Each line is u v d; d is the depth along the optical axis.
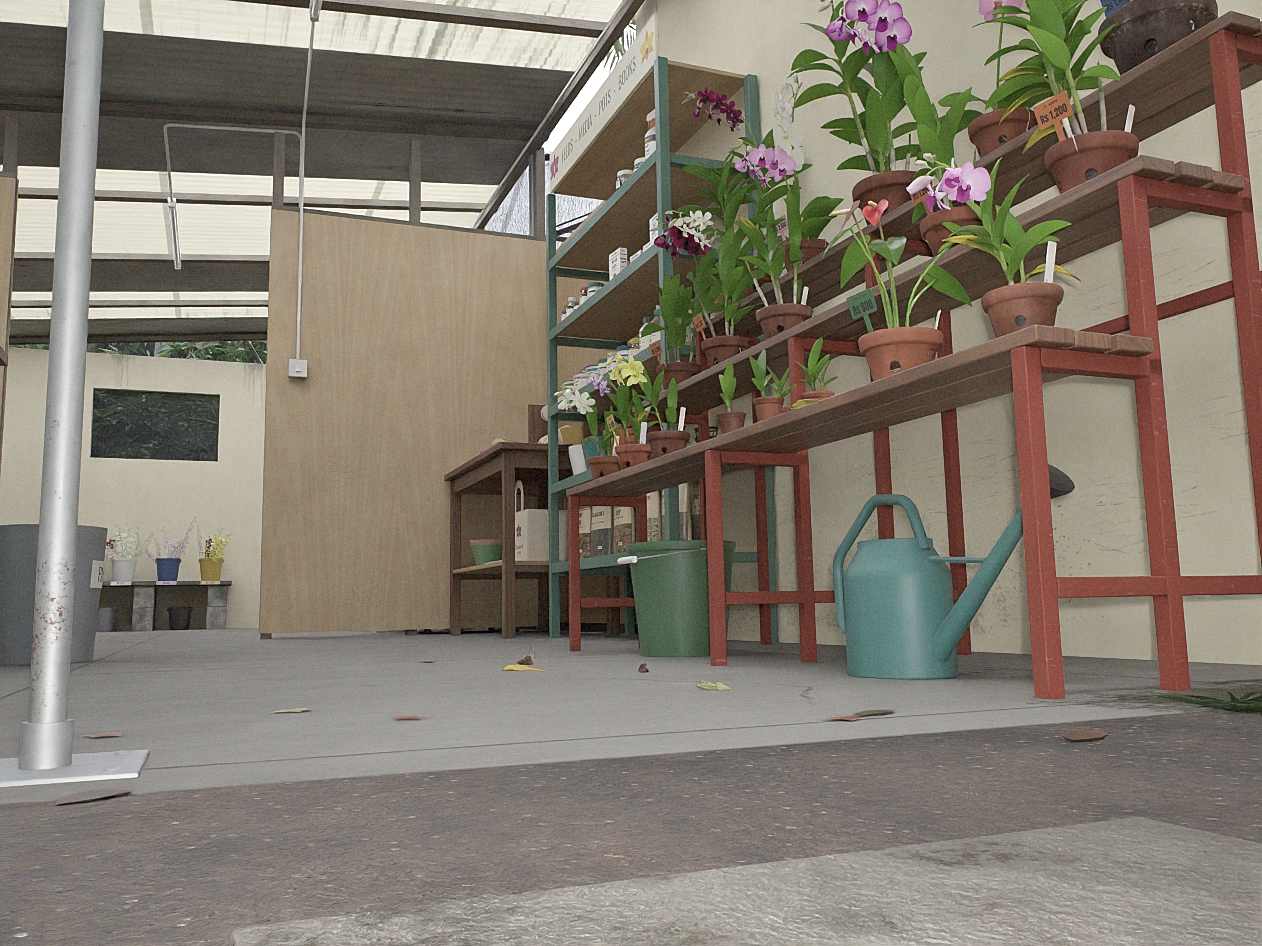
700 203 3.677
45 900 0.431
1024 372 1.262
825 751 0.826
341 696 1.449
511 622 4.160
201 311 8.451
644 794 0.648
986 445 2.358
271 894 0.433
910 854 0.470
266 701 1.390
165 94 4.902
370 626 4.998
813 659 2.087
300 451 4.982
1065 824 0.540
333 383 5.083
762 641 3.034
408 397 5.214
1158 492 1.319
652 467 2.329
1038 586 1.229
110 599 8.563
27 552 2.644
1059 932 0.356
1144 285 1.355
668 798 0.633
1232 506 1.784
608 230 3.923
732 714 1.110
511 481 4.237
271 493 4.907
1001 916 0.375
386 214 6.779
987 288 1.867
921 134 1.812
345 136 5.579
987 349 1.325
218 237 6.869
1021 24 1.645
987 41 2.399
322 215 5.171
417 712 1.199
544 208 5.644
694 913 0.386
